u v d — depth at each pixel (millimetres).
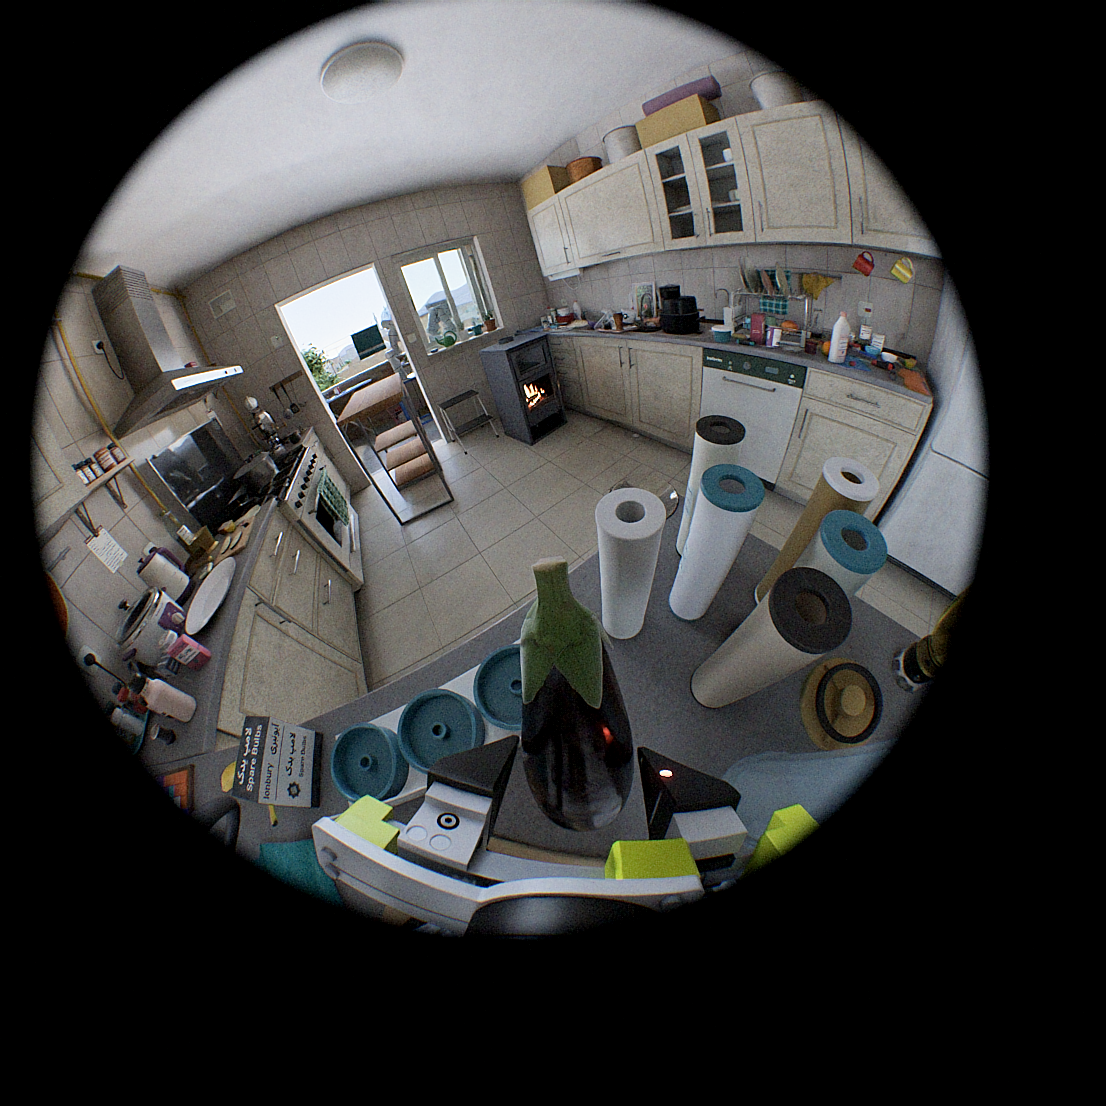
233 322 1601
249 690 442
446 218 2152
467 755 80
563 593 87
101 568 350
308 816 157
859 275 619
